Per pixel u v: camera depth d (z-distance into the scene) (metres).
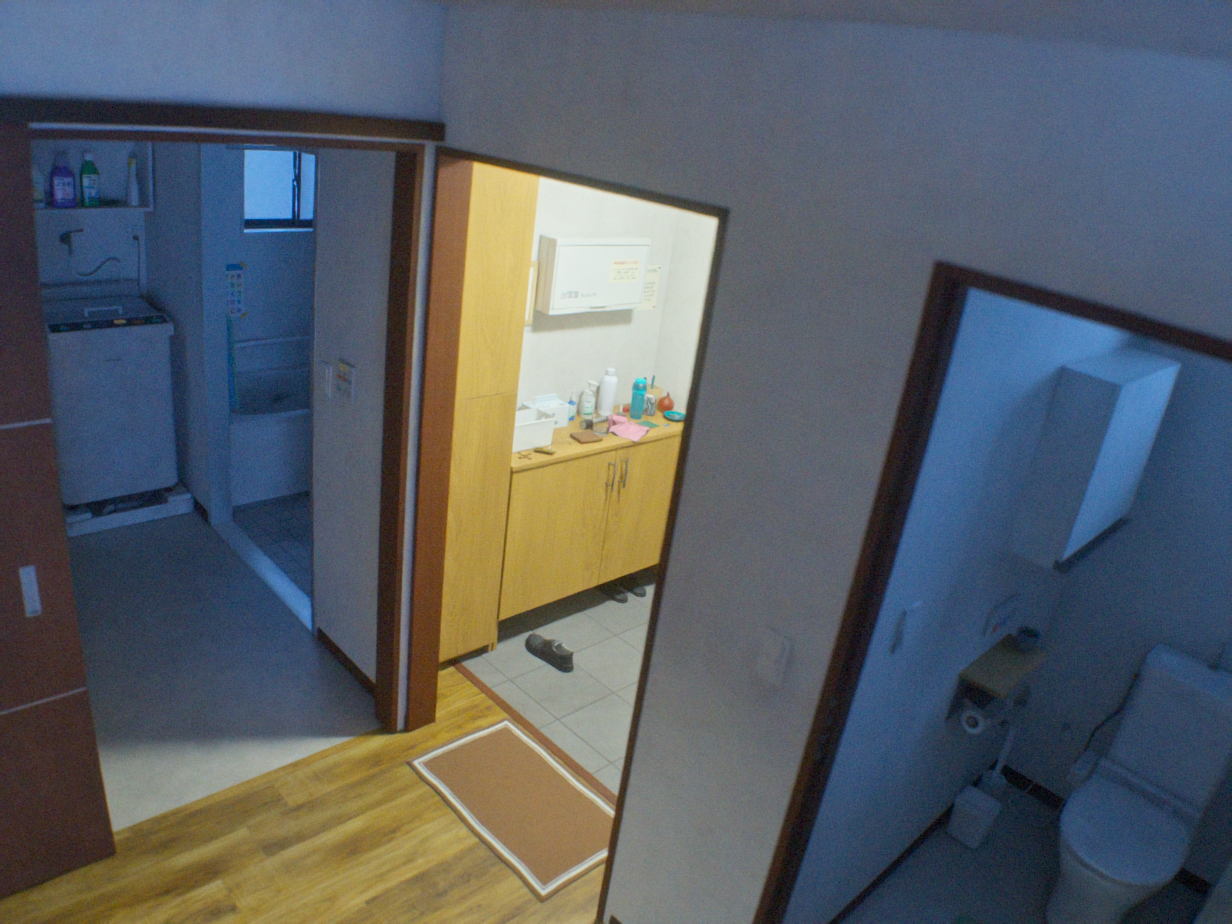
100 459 4.085
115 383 4.011
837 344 1.652
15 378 1.869
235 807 2.738
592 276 3.681
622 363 4.168
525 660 3.710
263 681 3.335
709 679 2.051
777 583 1.858
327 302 3.061
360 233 2.820
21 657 2.092
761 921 2.060
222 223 3.858
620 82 1.916
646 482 4.019
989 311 1.712
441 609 3.082
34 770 2.214
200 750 2.944
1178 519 2.762
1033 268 1.367
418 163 2.422
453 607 3.454
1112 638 2.982
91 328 3.836
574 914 2.556
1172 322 1.233
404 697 3.158
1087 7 0.981
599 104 1.973
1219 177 1.151
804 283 1.679
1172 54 1.160
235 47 1.977
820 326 1.672
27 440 1.933
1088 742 3.038
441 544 2.972
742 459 1.866
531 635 3.801
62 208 3.922
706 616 2.023
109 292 4.272
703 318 1.865
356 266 2.874
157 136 1.929
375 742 3.121
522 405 3.785
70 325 3.804
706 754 2.103
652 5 1.730
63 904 2.293
